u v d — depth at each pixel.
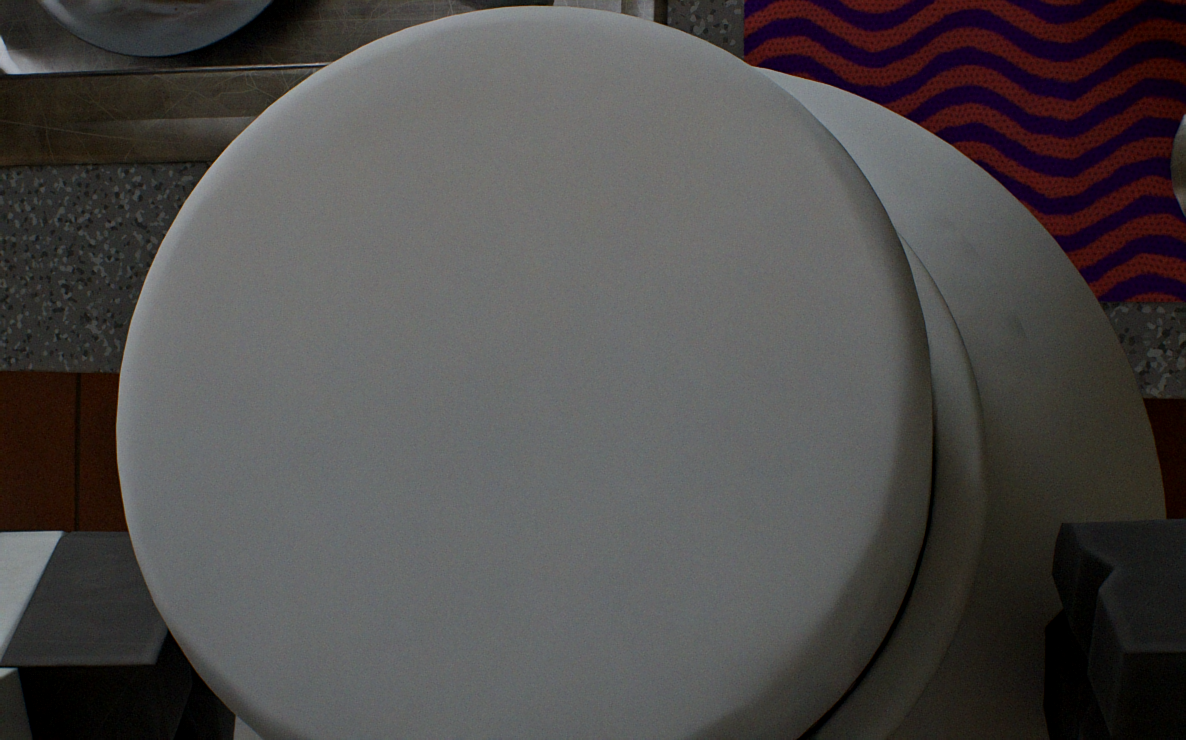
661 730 0.093
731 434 0.096
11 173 0.795
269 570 0.099
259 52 0.947
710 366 0.097
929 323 0.122
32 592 0.115
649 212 0.100
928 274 0.123
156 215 0.772
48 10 0.964
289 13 0.941
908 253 0.123
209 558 0.100
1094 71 0.645
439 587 0.097
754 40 0.686
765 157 0.099
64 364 0.787
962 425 0.120
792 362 0.096
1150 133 0.639
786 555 0.094
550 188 0.101
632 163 0.100
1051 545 0.129
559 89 0.102
